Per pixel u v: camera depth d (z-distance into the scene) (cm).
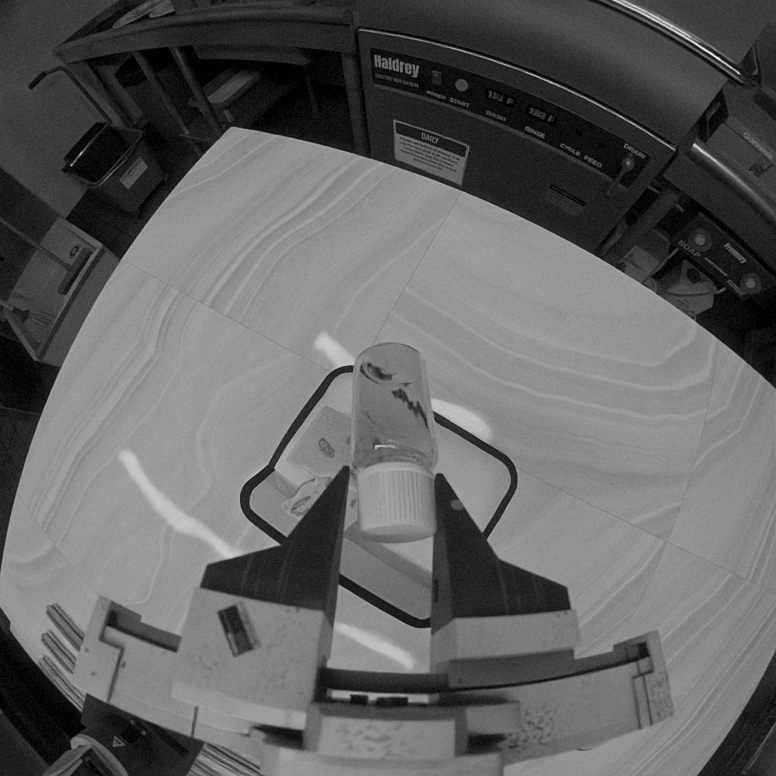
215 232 41.6
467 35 42.4
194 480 34.9
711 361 35.5
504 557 32.2
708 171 37.9
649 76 32.1
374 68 57.3
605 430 34.5
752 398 34.1
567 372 36.0
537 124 53.1
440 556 10.9
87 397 37.5
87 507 34.3
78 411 37.1
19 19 42.6
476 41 42.9
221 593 7.8
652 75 31.6
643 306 37.4
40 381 121.5
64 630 28.5
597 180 57.0
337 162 43.3
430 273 38.9
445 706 6.9
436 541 11.9
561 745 5.7
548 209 72.5
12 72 57.6
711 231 49.3
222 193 43.1
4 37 42.9
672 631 28.5
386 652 30.4
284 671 6.6
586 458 34.0
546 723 6.3
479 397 35.8
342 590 32.1
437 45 46.7
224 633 7.0
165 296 39.9
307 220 41.2
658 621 29.1
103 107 112.7
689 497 32.2
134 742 21.6
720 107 34.1
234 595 8.1
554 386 35.7
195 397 36.9
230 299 39.3
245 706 5.8
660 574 30.4
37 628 29.9
